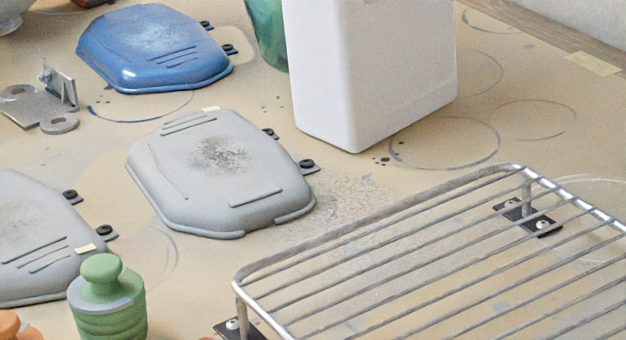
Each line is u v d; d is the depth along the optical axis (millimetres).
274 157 1148
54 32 1500
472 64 1328
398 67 1186
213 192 1104
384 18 1153
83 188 1181
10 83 1391
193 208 1093
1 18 1462
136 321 953
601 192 1095
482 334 944
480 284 997
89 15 1535
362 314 978
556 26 1390
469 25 1412
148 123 1281
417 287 916
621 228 962
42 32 1503
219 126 1205
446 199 1012
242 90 1325
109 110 1313
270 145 1168
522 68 1310
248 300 923
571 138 1179
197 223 1091
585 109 1224
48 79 1336
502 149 1173
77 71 1402
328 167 1174
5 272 1030
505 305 971
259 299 1007
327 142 1206
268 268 1042
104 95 1345
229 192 1102
